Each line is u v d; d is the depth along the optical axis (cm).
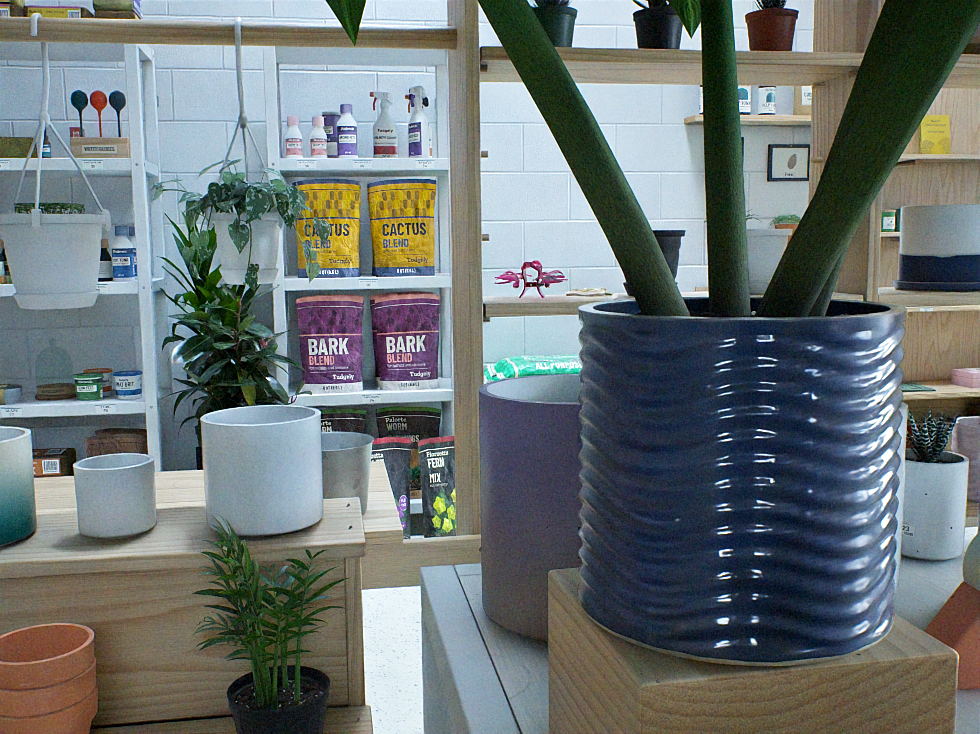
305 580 104.9
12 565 104.6
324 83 398.7
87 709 96.1
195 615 109.9
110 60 372.2
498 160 414.0
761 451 54.2
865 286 144.2
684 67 138.7
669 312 62.9
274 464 110.6
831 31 151.3
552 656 72.7
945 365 457.3
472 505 138.5
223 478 111.1
